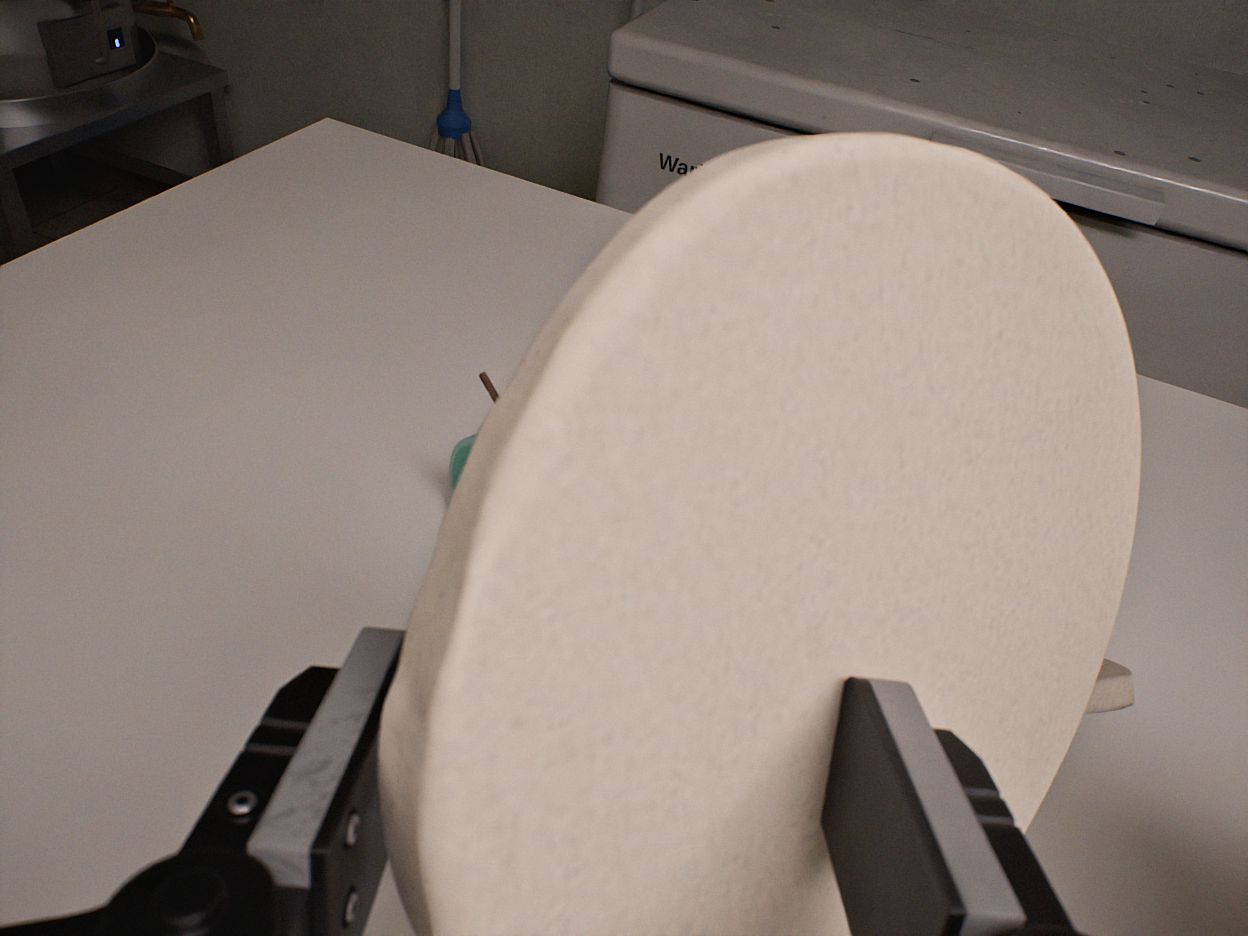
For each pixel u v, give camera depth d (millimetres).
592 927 94
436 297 596
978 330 112
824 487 101
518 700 81
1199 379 1030
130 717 345
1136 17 1374
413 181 720
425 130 1945
